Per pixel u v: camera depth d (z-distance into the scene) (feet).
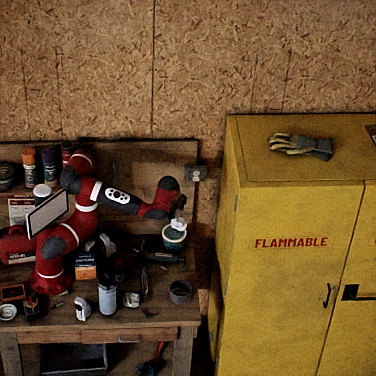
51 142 12.976
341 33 12.065
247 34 11.962
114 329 13.139
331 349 14.490
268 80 12.547
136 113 12.787
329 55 12.315
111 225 14.259
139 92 12.521
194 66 12.274
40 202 12.306
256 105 12.855
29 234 12.399
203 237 14.780
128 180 13.582
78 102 12.562
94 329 13.112
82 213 12.870
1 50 11.834
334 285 13.300
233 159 12.296
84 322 13.031
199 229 14.634
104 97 12.535
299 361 14.662
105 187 11.815
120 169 13.407
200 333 16.497
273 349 14.356
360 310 13.797
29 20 11.537
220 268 14.075
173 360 14.022
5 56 11.907
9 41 11.742
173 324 13.154
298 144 12.260
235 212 12.209
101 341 13.326
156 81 12.408
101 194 11.782
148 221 14.259
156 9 11.572
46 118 12.722
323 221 12.271
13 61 11.976
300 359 14.623
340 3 11.719
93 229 13.043
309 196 11.897
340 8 11.775
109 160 13.260
